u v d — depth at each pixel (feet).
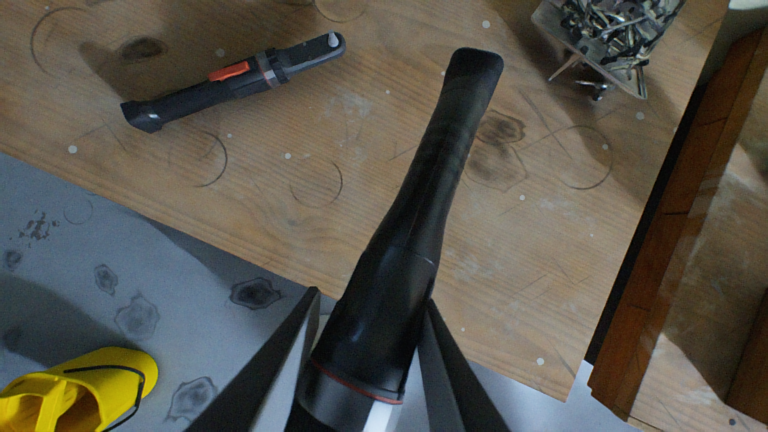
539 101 1.096
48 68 1.044
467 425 0.172
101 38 1.055
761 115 1.190
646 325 1.201
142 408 3.817
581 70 1.106
